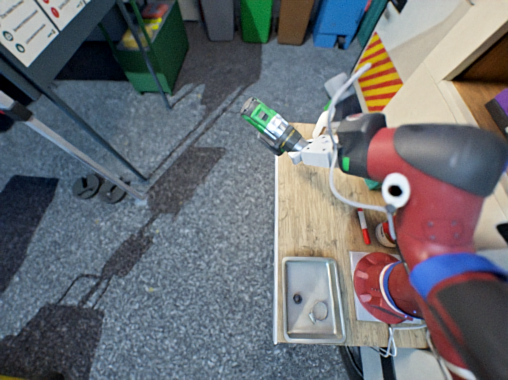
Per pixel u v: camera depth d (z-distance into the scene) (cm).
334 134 86.5
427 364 50.9
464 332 15.4
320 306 57.4
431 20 81.9
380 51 117.3
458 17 70.4
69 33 92.6
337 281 57.6
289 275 61.2
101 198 160.2
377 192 74.4
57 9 85.5
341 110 28.8
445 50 57.1
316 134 82.0
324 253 64.5
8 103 66.8
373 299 54.2
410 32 93.8
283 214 70.3
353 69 149.6
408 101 71.1
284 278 58.0
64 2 88.4
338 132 29.6
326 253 64.5
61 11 87.4
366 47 132.5
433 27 81.0
